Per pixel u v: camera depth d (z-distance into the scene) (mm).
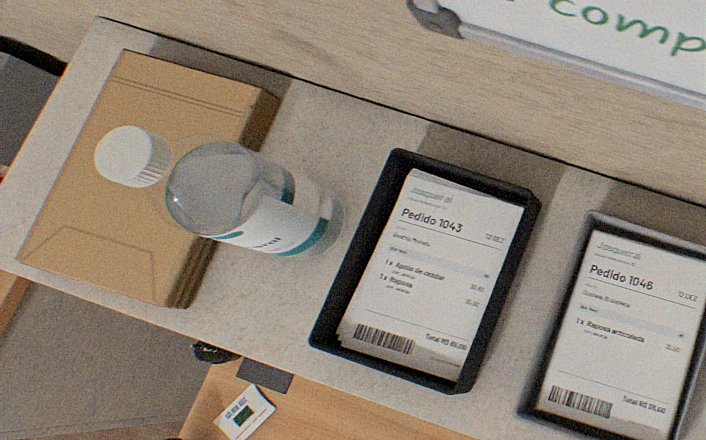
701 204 589
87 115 616
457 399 555
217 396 937
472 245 565
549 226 587
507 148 603
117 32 634
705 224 585
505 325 568
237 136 578
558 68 384
